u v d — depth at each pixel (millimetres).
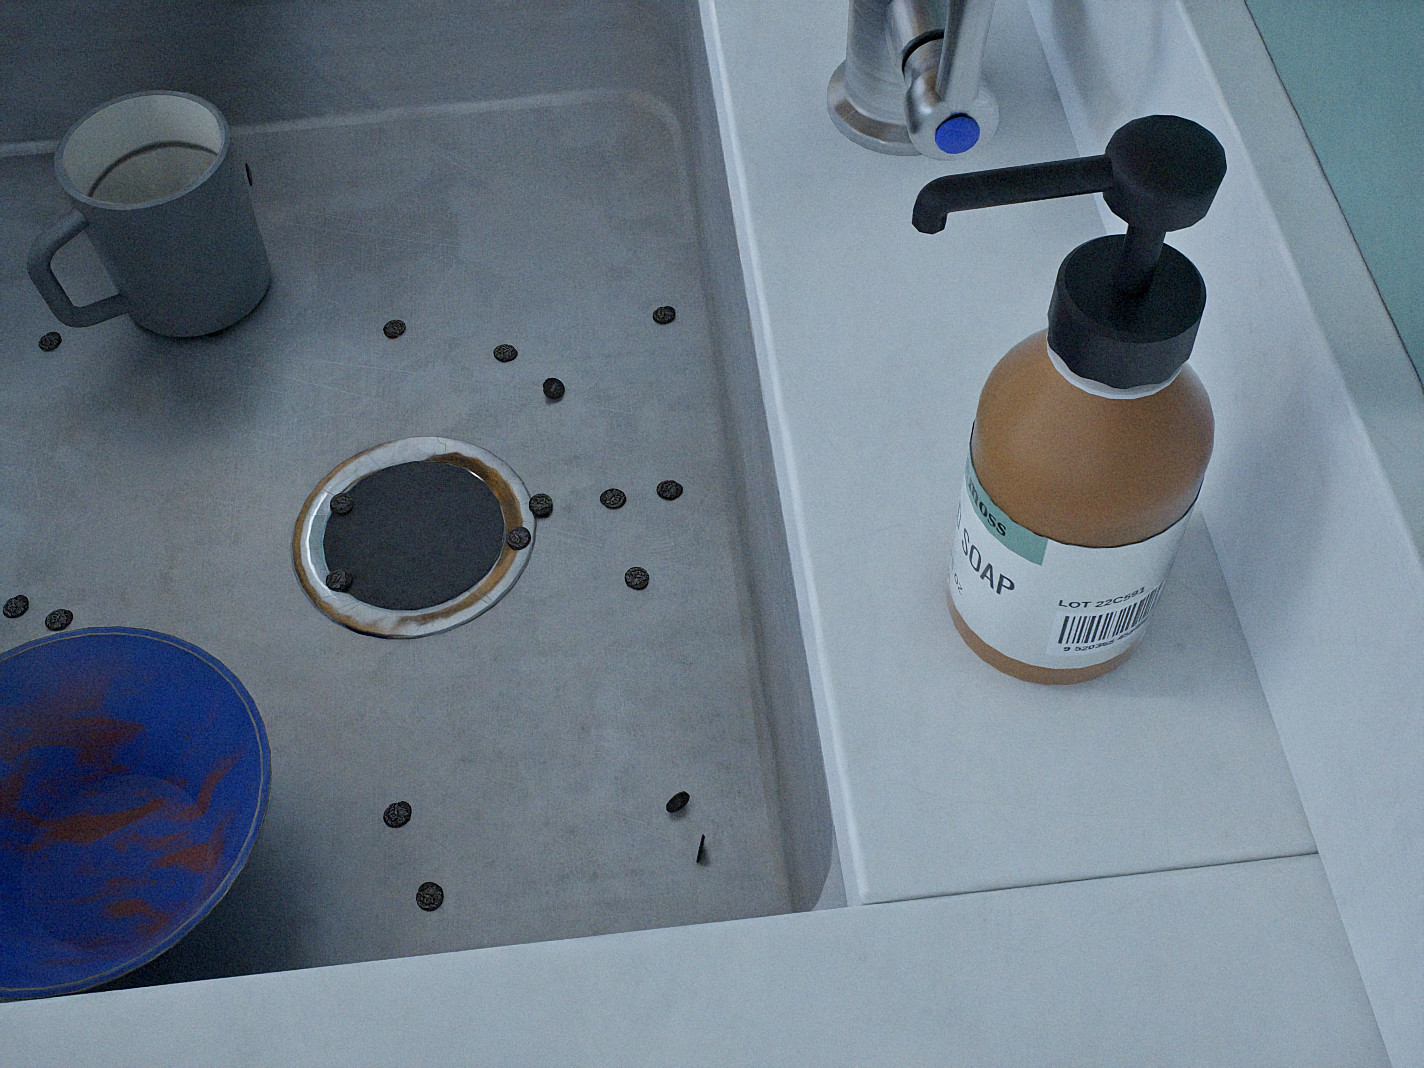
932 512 475
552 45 892
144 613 734
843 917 406
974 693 441
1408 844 360
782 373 506
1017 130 566
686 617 726
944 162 557
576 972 400
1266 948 399
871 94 551
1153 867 413
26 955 616
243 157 901
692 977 399
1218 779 425
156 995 400
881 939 403
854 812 423
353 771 687
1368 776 377
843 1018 392
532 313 831
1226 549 454
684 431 785
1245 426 430
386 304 837
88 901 650
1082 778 426
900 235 539
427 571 743
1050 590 400
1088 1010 392
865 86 551
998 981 396
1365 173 386
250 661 719
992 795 424
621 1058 388
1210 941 401
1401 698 356
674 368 808
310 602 735
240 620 731
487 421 792
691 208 867
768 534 586
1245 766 427
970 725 436
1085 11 532
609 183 882
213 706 652
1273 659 428
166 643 653
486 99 917
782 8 606
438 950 642
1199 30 441
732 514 755
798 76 584
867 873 413
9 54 859
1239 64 433
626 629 723
